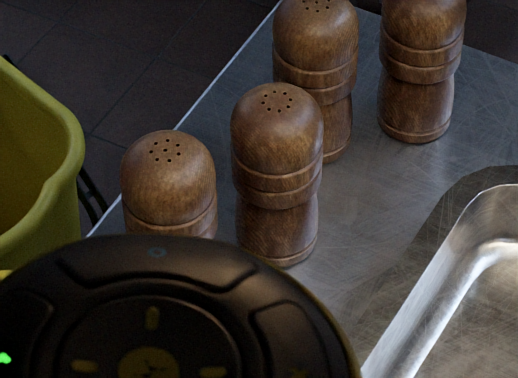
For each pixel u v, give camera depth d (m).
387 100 0.749
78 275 0.237
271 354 0.228
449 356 0.665
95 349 0.227
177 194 0.617
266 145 0.637
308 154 0.647
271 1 2.348
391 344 0.641
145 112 2.169
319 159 0.660
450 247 0.675
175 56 2.256
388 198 0.737
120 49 2.270
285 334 0.232
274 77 0.722
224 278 0.239
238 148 0.649
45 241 1.549
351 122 0.748
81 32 2.300
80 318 0.238
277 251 0.693
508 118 0.777
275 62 0.711
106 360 0.226
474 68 0.805
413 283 0.647
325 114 0.725
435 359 0.664
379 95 0.757
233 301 0.236
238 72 0.804
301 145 0.640
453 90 0.752
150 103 2.183
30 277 0.239
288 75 0.706
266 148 0.638
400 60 0.718
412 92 0.735
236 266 0.243
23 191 1.750
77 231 1.628
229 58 2.252
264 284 0.241
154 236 0.252
